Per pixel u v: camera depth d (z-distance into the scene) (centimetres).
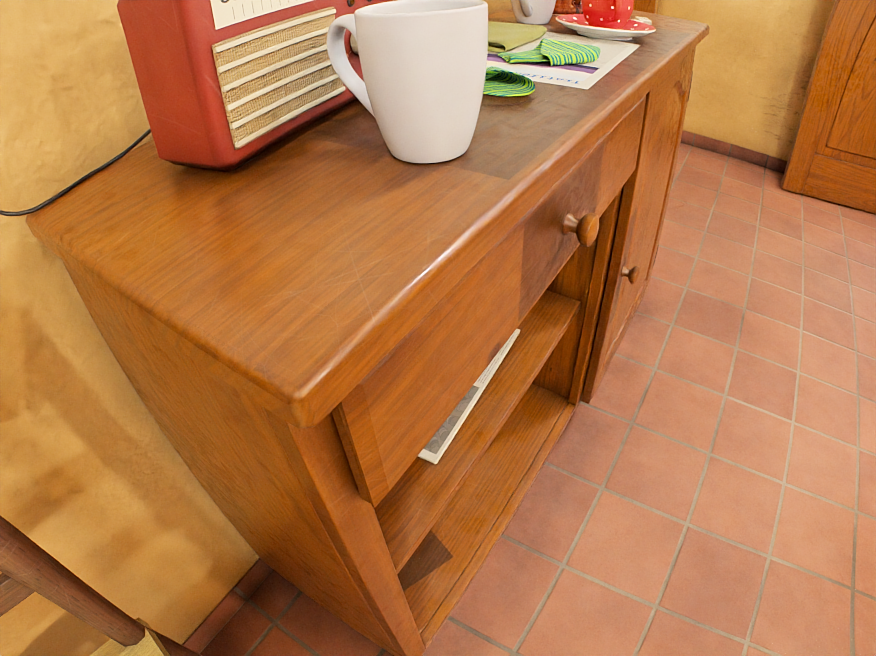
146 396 48.7
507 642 80.4
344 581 46.5
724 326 138.6
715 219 183.9
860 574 80.2
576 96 44.1
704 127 230.7
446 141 31.6
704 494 99.7
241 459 37.3
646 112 65.5
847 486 95.6
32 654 47.7
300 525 40.1
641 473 105.2
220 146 31.4
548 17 75.2
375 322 22.0
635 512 98.3
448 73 27.9
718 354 130.4
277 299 23.0
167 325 22.8
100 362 48.5
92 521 51.8
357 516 35.5
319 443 28.3
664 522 95.9
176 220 29.6
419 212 28.3
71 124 37.1
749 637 75.1
